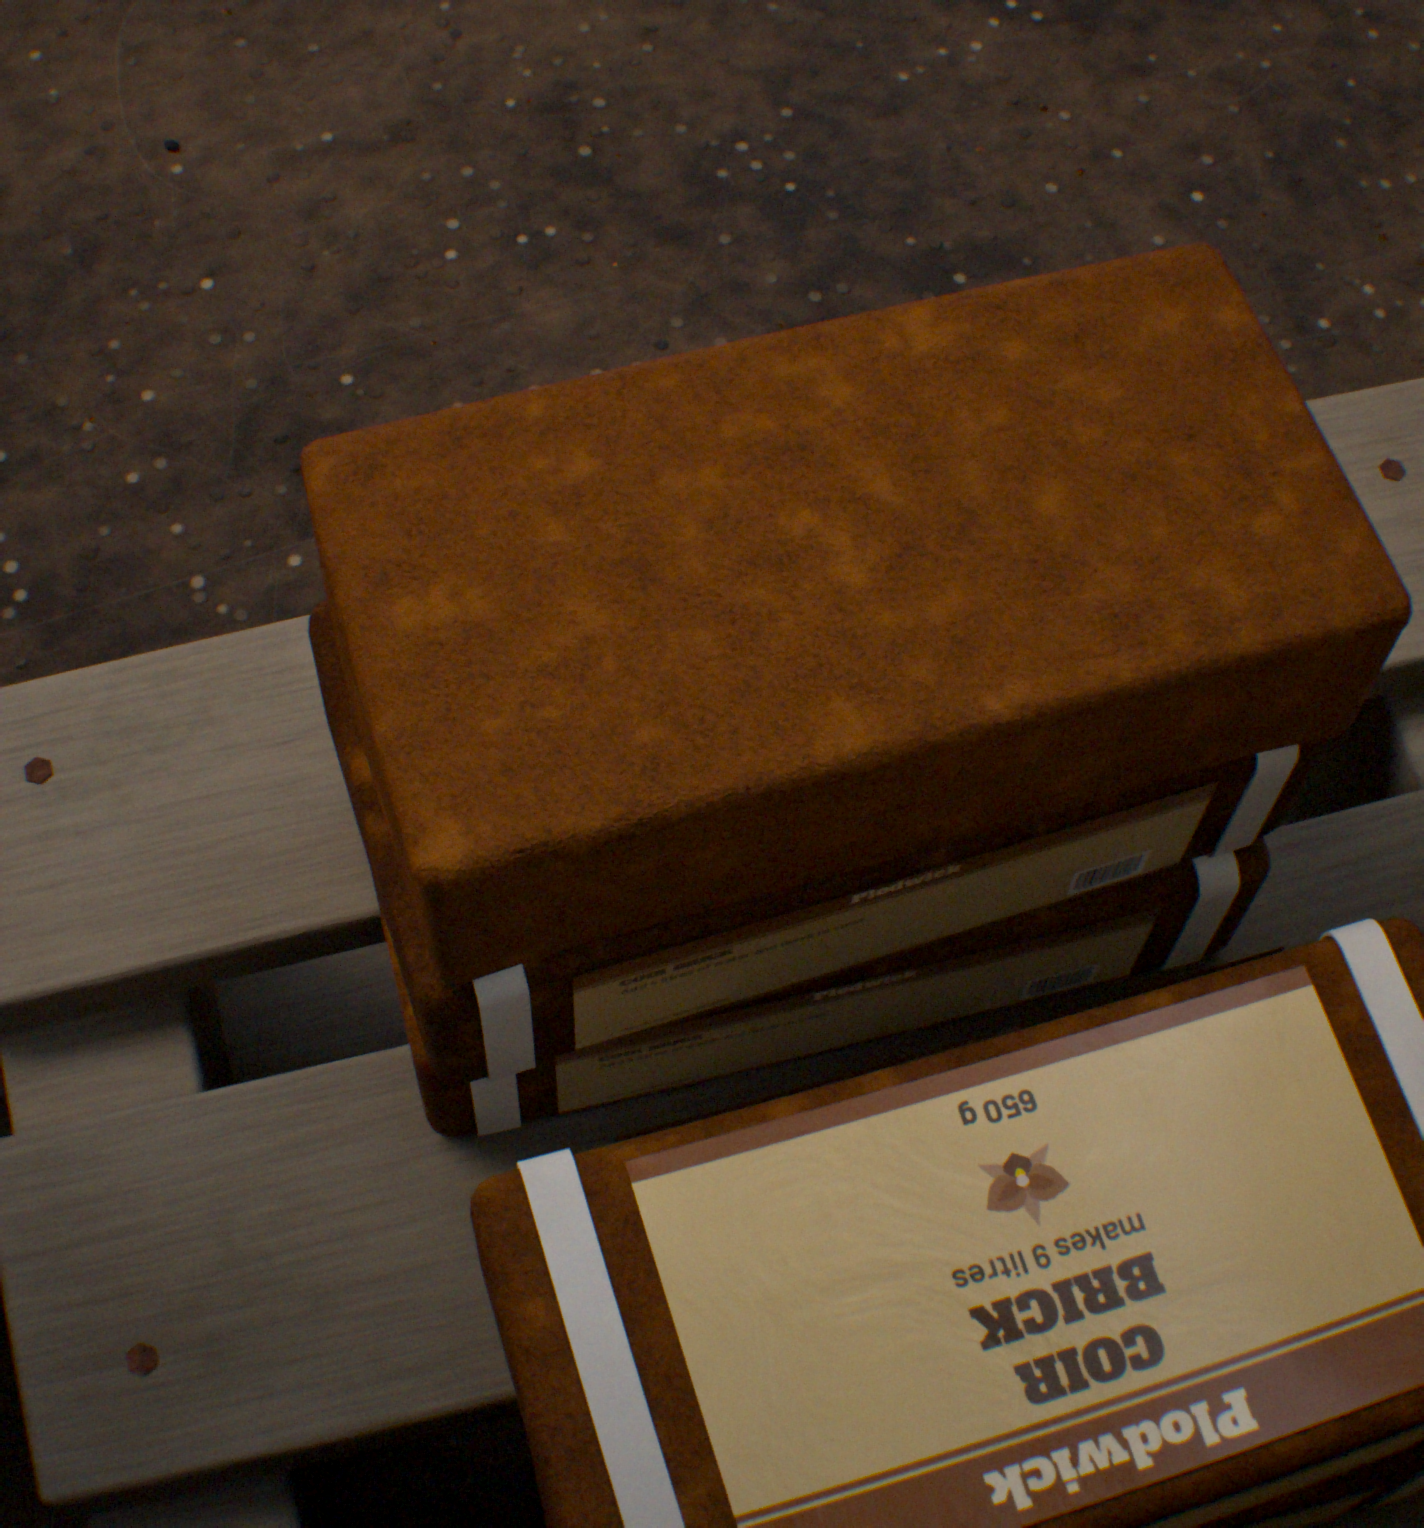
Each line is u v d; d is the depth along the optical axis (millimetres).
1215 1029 430
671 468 428
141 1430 480
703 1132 418
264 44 861
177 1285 496
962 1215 411
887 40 873
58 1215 503
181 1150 512
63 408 770
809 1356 397
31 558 740
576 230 817
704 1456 388
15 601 731
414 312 796
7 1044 542
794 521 423
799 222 823
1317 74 877
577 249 813
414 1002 453
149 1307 494
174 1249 501
